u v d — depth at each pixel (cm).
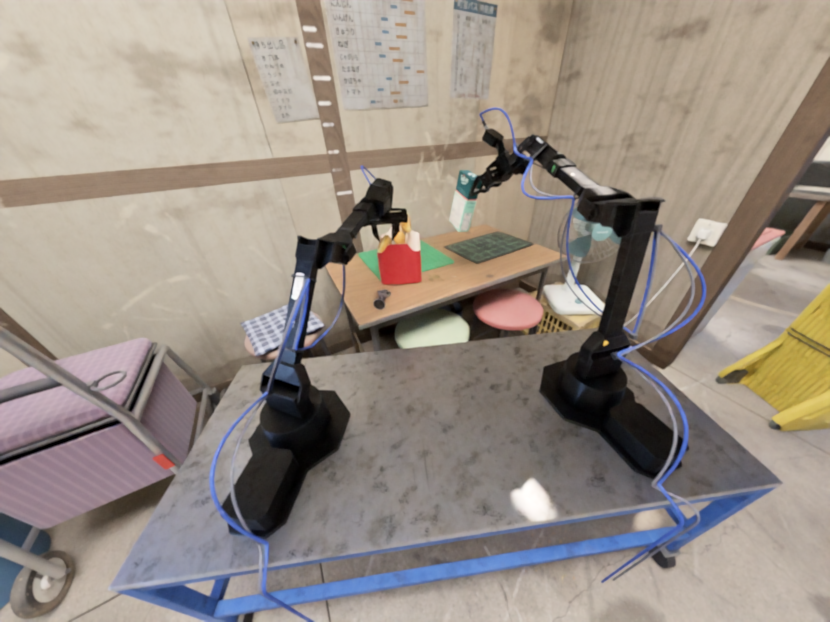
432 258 116.2
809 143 79.0
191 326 109.9
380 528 45.6
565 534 81.4
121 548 82.9
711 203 100.5
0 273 79.1
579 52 123.3
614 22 109.5
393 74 100.9
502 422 60.7
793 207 237.9
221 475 53.7
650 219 45.4
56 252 82.3
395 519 46.5
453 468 53.0
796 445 100.1
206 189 91.7
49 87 68.1
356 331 150.8
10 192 72.9
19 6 61.3
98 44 68.4
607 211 46.7
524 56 121.0
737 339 147.5
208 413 110.4
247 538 45.2
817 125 77.0
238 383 73.3
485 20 106.6
